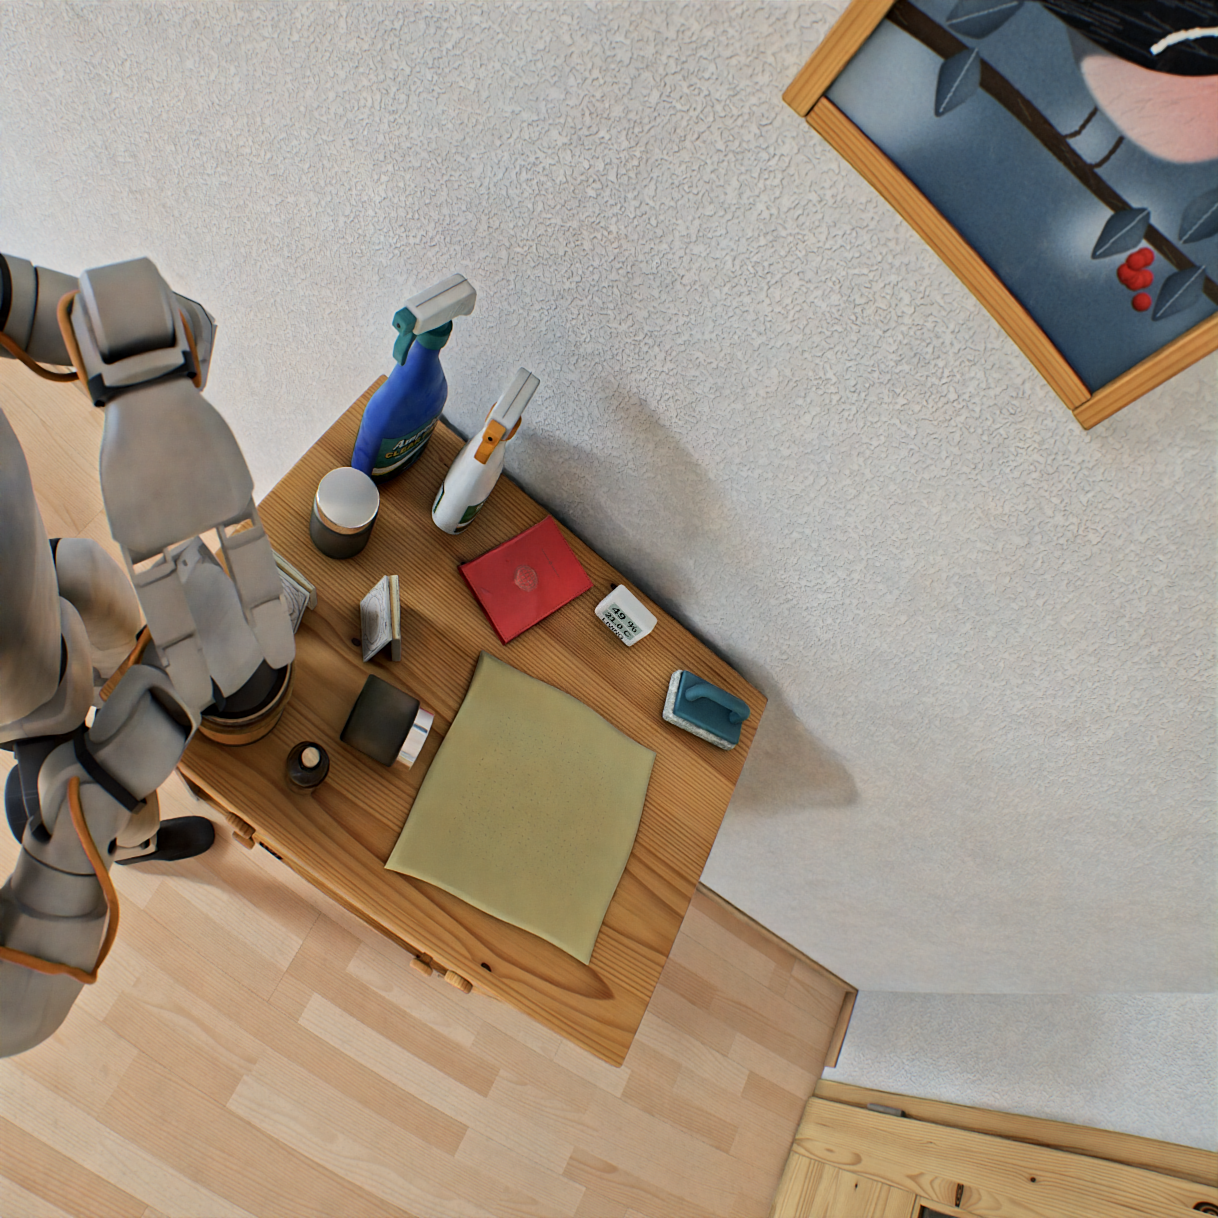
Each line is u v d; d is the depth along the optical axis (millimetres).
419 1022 1316
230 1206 1043
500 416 636
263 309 901
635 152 542
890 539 706
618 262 626
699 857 837
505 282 698
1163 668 639
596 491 863
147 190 828
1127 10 322
